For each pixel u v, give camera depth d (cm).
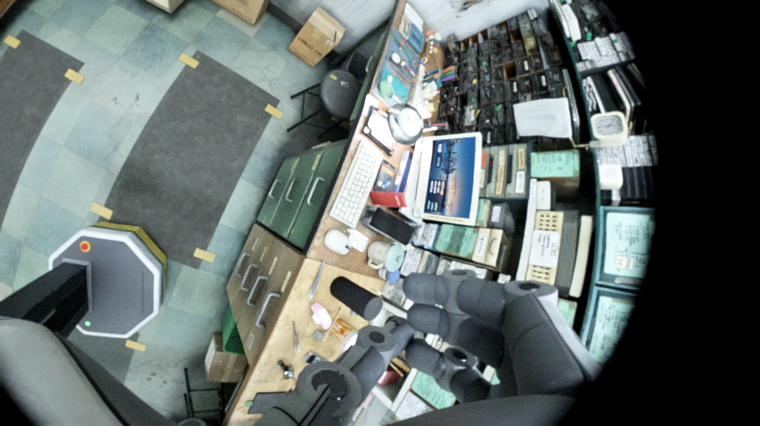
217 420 108.0
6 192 64.4
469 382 5.1
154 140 103.2
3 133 63.2
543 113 36.2
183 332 105.5
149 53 100.5
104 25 87.0
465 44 93.9
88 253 68.0
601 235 24.8
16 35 61.5
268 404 50.4
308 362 56.4
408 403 42.0
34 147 72.8
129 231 83.6
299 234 71.7
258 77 130.5
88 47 84.0
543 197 40.2
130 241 77.1
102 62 88.6
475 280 6.1
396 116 60.7
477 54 84.8
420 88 80.0
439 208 59.7
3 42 57.8
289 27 141.0
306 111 145.7
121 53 93.2
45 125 75.5
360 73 148.6
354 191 64.3
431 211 61.6
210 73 116.6
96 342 81.5
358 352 7.2
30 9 63.3
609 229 23.5
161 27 102.5
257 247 97.2
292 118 140.8
